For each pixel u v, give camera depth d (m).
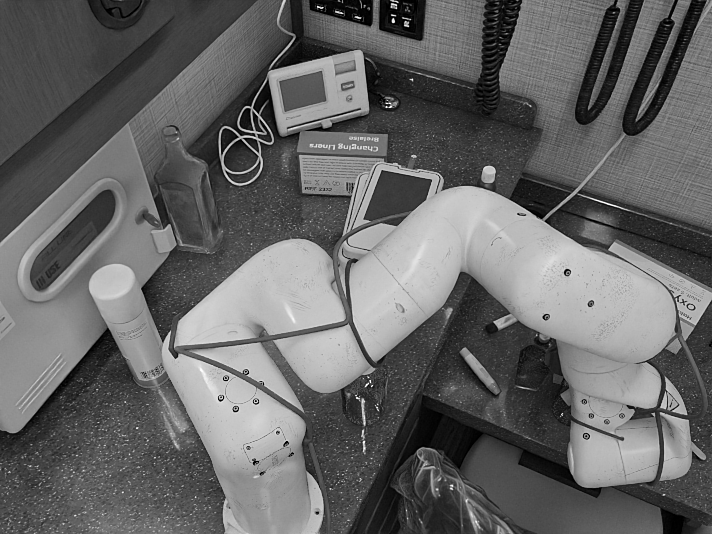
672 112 1.190
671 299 0.647
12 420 0.844
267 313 0.651
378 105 1.368
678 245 1.364
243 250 1.138
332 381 0.626
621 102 1.219
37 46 0.417
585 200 1.386
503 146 1.296
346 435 0.933
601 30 1.020
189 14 0.574
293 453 0.649
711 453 1.100
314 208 1.197
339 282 0.618
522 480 1.288
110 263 0.916
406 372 0.993
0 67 0.398
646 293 0.619
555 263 0.573
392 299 0.611
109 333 1.037
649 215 1.348
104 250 0.895
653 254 1.359
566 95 1.257
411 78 1.360
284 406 0.626
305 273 0.646
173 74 0.582
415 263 0.611
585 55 1.185
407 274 0.610
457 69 1.322
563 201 1.353
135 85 0.543
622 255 1.247
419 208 0.649
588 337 0.615
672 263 1.344
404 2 1.256
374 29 1.340
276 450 0.618
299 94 1.268
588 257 0.585
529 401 1.159
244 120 1.318
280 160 1.274
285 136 1.316
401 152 1.286
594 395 0.756
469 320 1.262
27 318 0.806
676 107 1.180
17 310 0.786
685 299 1.185
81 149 0.512
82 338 0.916
